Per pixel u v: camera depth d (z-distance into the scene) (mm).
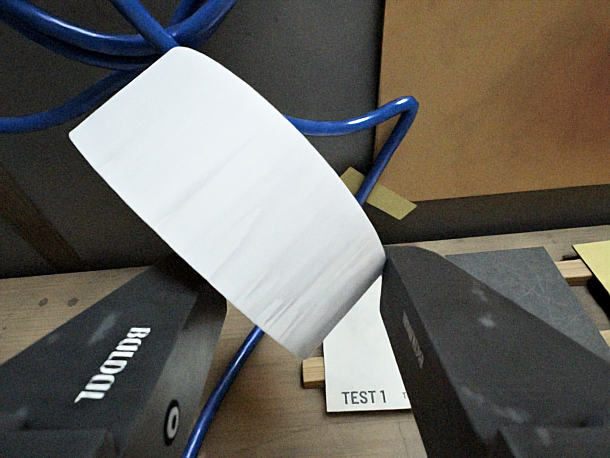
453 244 402
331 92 289
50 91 277
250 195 85
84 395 62
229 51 263
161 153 85
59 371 68
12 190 341
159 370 68
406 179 346
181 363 78
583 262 351
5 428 50
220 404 301
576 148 329
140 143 87
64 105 243
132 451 55
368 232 101
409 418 287
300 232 90
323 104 296
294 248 90
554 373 67
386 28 248
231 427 293
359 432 283
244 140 86
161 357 71
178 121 88
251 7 243
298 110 299
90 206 364
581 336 299
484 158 332
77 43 199
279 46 262
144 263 433
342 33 258
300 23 252
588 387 64
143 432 59
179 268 104
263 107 88
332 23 253
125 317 83
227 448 283
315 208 91
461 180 350
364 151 332
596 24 252
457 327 79
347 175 338
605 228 400
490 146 323
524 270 348
